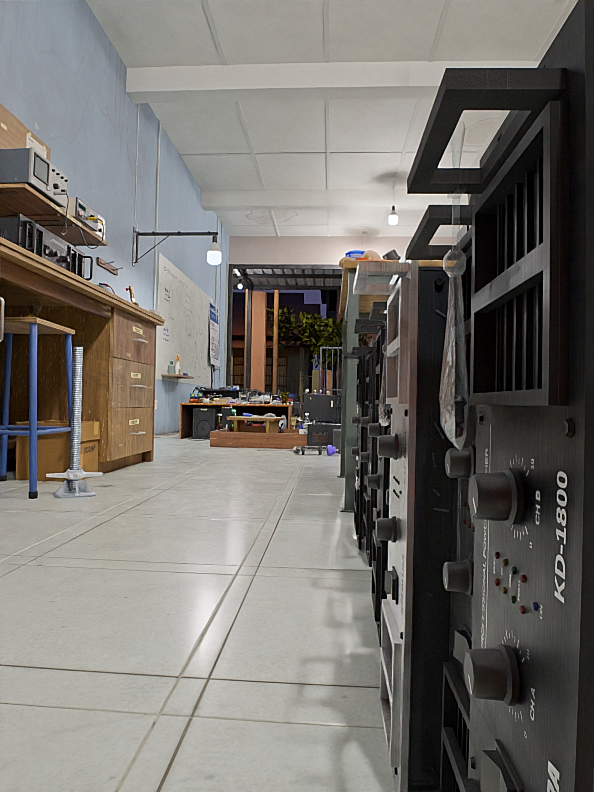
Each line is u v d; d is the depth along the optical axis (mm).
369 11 3869
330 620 915
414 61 4432
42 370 2638
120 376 2714
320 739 586
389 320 603
